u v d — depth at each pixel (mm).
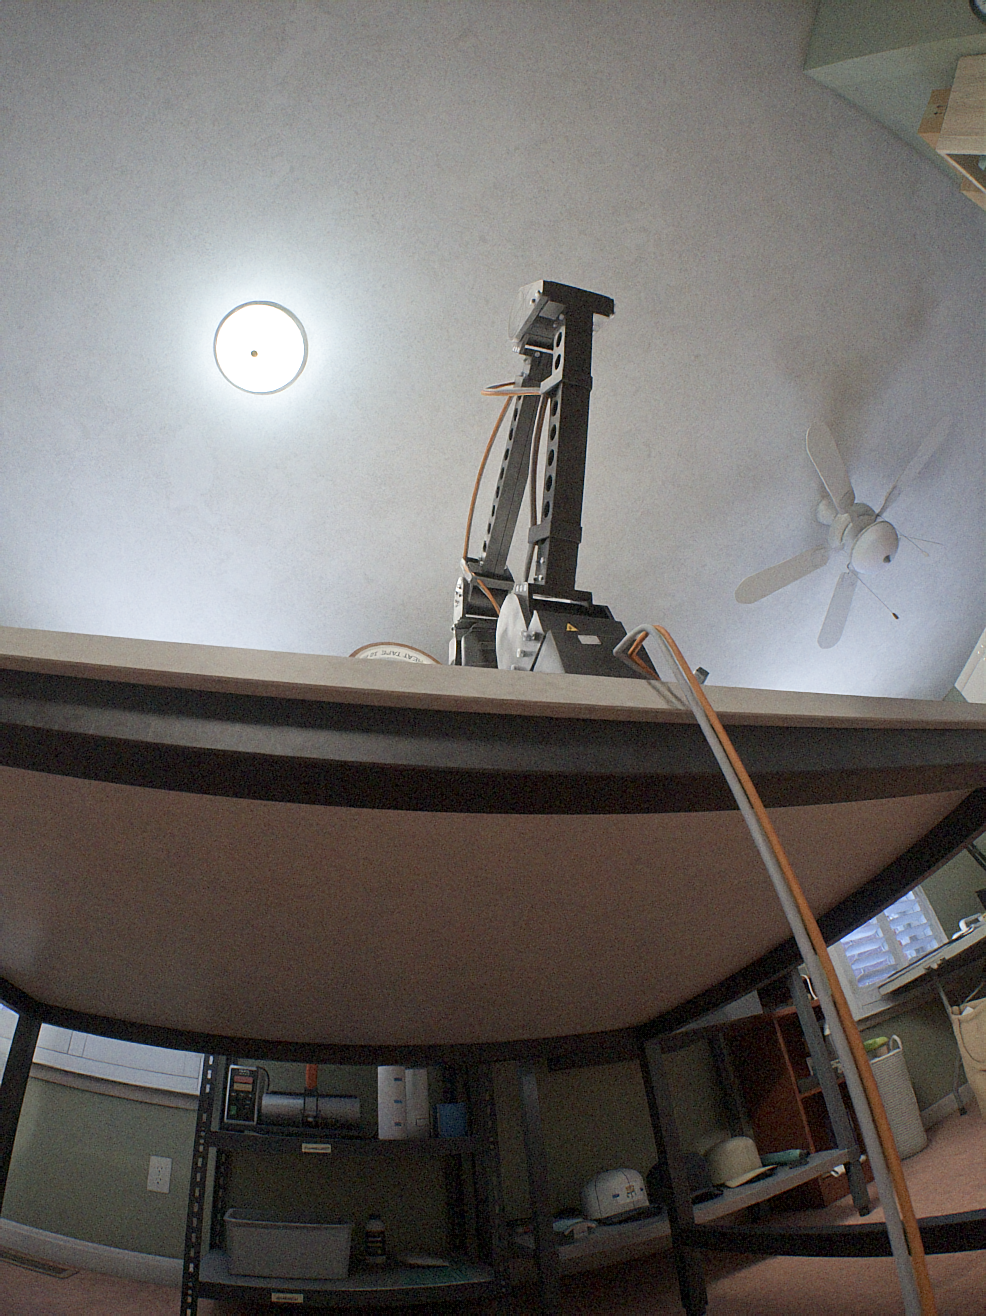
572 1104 1490
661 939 634
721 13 887
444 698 310
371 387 1762
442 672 324
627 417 1838
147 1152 1172
